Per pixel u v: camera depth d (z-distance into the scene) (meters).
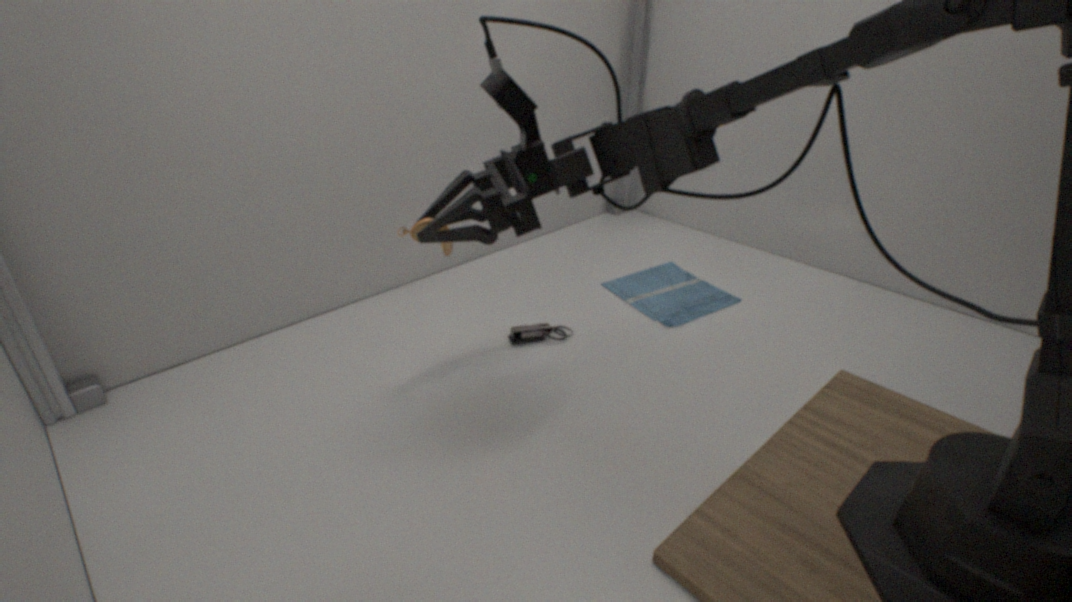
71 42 0.561
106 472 0.576
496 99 0.515
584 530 0.516
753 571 0.462
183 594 0.461
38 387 0.618
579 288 0.928
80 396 0.649
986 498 0.423
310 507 0.538
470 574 0.477
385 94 0.801
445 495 0.551
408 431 0.630
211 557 0.491
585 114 1.088
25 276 0.600
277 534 0.511
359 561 0.488
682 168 0.518
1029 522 0.398
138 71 0.604
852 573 0.461
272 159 0.728
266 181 0.733
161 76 0.619
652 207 1.216
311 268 0.817
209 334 0.752
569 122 1.067
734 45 0.977
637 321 0.837
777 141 0.978
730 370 0.731
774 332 0.811
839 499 0.527
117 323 0.674
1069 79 0.313
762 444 0.613
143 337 0.699
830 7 0.855
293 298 0.814
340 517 0.528
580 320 0.839
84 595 0.426
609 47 1.069
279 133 0.723
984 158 0.780
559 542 0.505
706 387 0.700
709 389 0.696
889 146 0.858
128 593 0.461
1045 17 0.304
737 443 0.614
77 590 0.408
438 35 0.824
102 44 0.577
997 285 0.817
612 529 0.517
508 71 0.931
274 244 0.768
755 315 0.853
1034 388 0.380
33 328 0.596
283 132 0.726
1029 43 0.711
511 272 0.979
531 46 0.945
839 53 0.400
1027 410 0.379
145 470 0.578
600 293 0.913
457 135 0.907
